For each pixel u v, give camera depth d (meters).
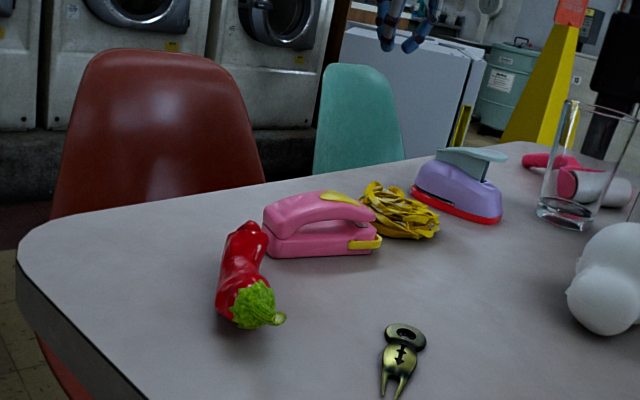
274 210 0.481
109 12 2.170
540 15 5.712
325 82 1.213
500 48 5.207
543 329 0.454
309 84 3.004
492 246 0.605
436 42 2.392
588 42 4.858
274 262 0.469
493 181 0.863
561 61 2.730
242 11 2.589
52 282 0.378
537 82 2.815
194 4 2.425
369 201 0.582
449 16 6.288
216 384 0.318
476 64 1.735
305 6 2.772
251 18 2.530
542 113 2.788
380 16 0.824
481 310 0.464
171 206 0.535
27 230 1.934
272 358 0.350
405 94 1.787
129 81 0.878
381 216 0.558
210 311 0.384
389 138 1.423
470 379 0.371
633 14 1.116
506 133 2.940
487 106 5.361
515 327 0.448
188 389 0.309
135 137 0.897
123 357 0.323
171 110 0.931
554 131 2.874
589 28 4.809
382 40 0.796
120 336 0.340
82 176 0.833
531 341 0.433
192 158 0.969
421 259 0.535
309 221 0.474
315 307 0.416
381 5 0.818
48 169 2.140
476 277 0.522
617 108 1.196
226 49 2.611
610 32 1.138
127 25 2.235
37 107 2.298
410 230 0.568
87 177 0.841
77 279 0.388
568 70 2.789
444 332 0.420
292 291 0.431
